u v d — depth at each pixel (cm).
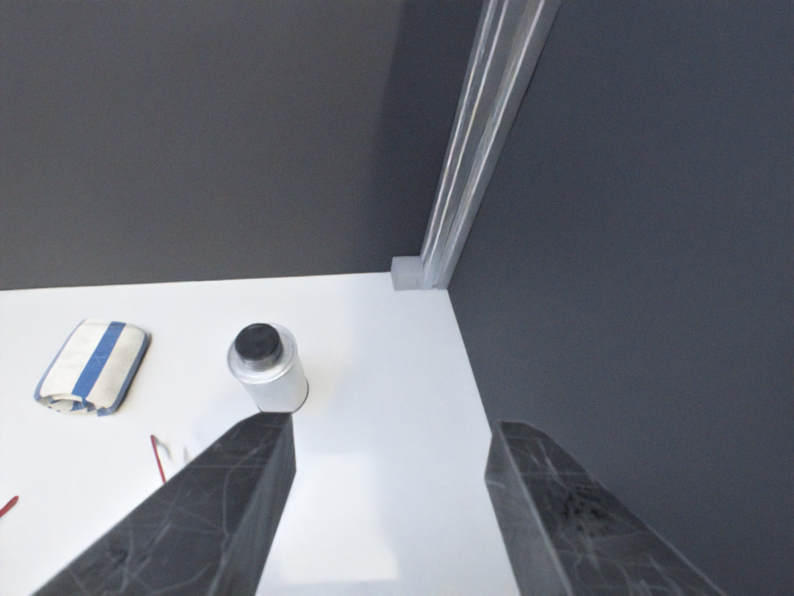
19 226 34.0
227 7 22.7
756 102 12.6
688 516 16.1
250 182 33.6
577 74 21.1
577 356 22.7
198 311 41.8
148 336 39.2
